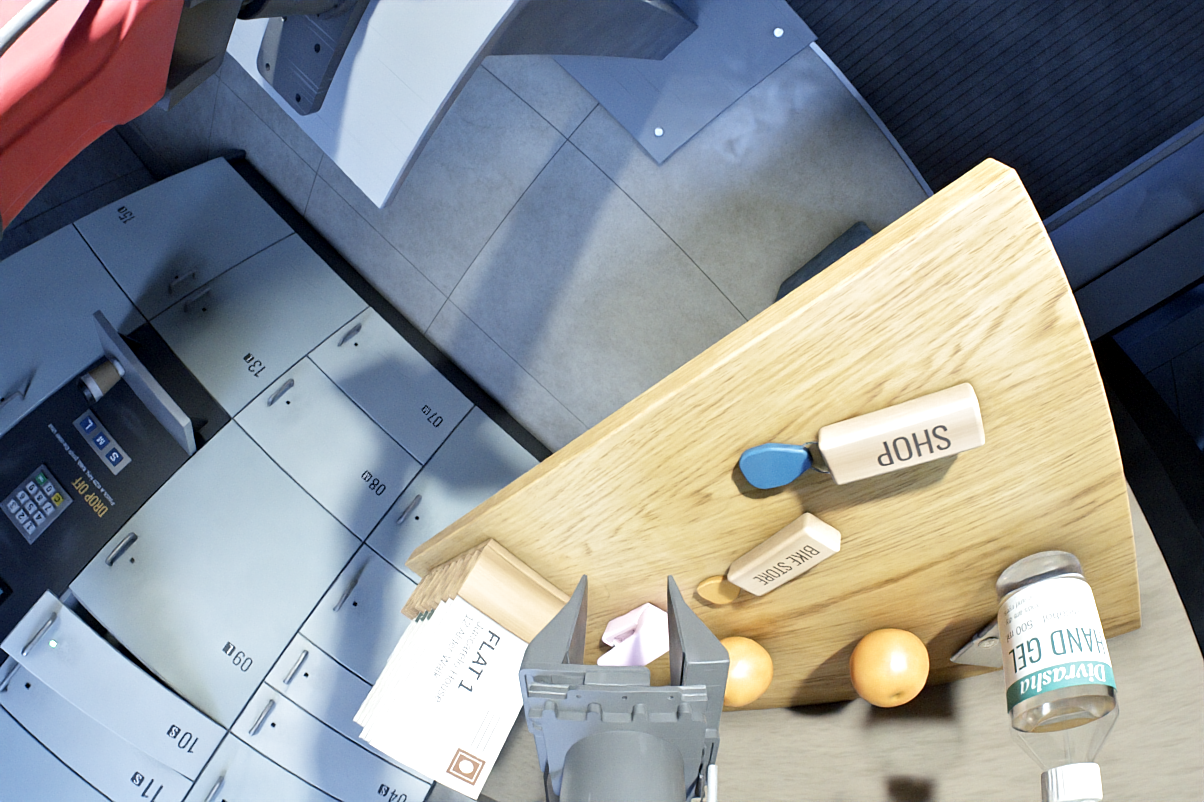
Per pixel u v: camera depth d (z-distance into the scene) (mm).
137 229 861
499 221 1114
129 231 843
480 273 1232
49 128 65
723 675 206
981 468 232
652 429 300
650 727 187
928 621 331
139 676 526
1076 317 162
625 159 925
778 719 521
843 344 222
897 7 556
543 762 229
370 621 950
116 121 95
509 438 1440
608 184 973
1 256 864
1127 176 535
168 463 779
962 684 372
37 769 349
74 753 412
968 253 170
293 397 1046
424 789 827
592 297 1170
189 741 565
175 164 1334
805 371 239
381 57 212
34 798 319
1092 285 666
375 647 929
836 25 618
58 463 596
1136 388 489
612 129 890
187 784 531
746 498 311
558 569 457
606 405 1379
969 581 288
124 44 75
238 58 229
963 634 328
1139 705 214
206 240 1003
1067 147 566
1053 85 515
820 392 243
